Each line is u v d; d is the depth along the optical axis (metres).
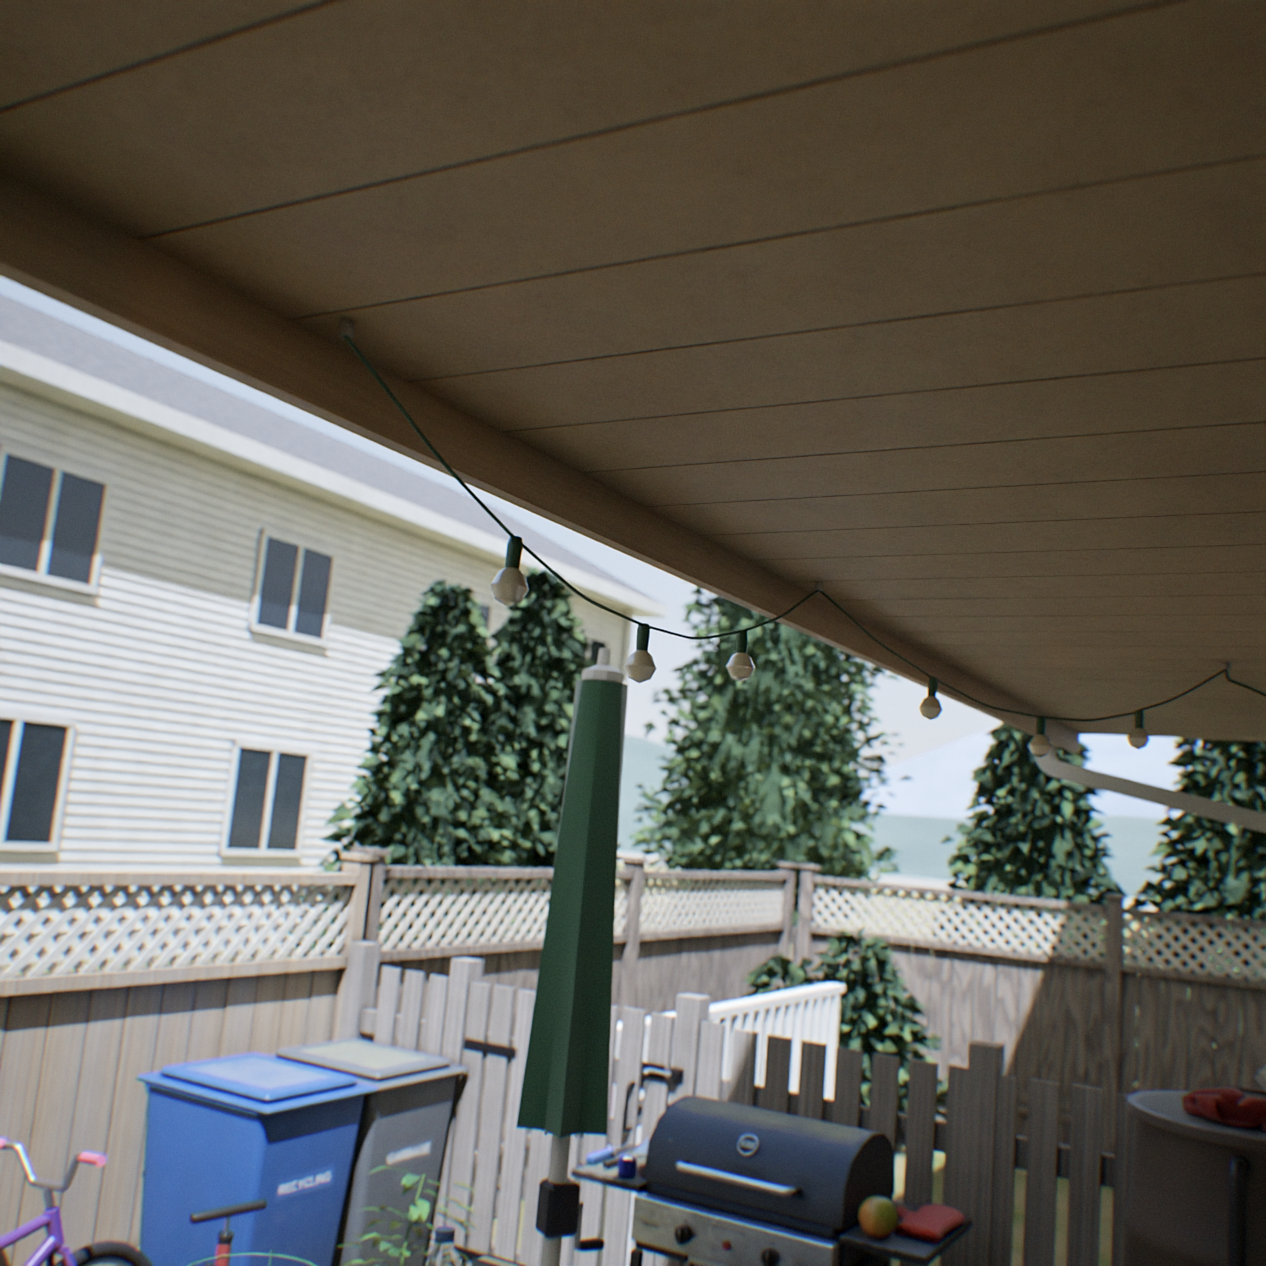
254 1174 3.875
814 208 0.783
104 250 0.891
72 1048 4.075
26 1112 3.934
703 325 0.981
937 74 0.636
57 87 0.719
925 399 1.102
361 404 1.120
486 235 0.859
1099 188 0.731
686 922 7.774
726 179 0.757
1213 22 0.580
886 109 0.671
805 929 8.969
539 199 0.802
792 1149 3.482
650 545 1.575
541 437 1.311
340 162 0.777
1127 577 1.725
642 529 1.557
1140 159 0.697
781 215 0.796
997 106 0.659
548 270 0.906
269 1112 3.858
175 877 4.381
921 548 1.659
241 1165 3.896
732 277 0.891
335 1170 4.169
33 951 3.941
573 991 2.501
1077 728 3.796
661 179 0.764
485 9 0.615
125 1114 4.248
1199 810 3.542
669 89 0.669
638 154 0.737
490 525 19.415
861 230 0.806
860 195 0.763
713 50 0.632
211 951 4.551
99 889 4.157
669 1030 4.368
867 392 1.097
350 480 15.204
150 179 0.820
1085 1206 3.638
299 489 15.050
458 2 0.612
